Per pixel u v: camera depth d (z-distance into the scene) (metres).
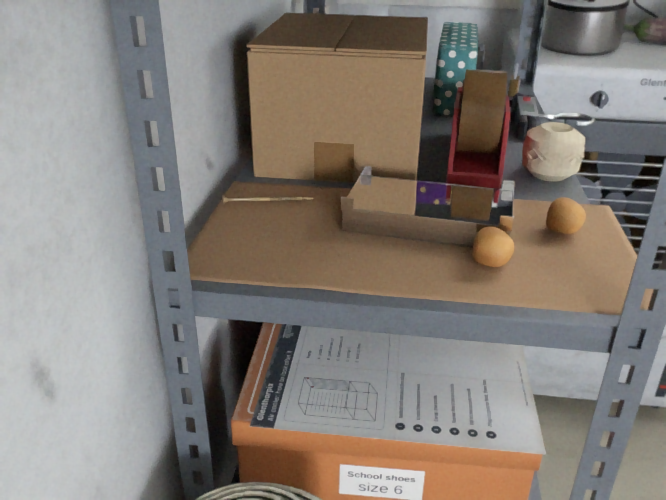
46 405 0.444
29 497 0.431
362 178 0.721
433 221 0.634
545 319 0.536
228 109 0.821
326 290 0.570
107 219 0.513
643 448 1.671
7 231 0.386
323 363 0.745
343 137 0.753
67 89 0.440
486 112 0.739
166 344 0.595
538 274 0.598
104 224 0.509
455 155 0.811
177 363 0.605
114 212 0.524
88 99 0.469
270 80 0.732
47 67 0.415
